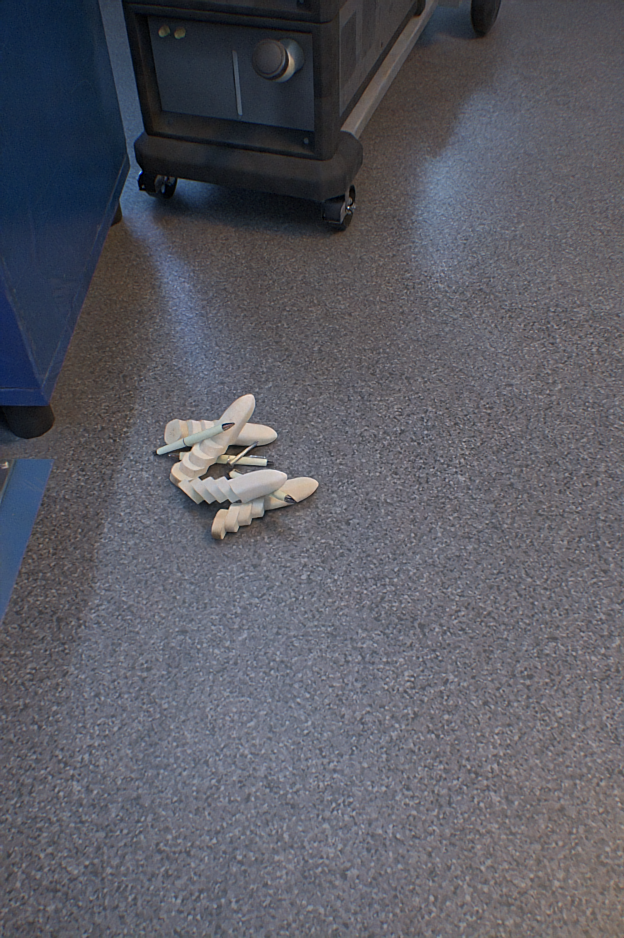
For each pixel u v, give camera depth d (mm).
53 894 759
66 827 798
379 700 875
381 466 1088
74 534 1027
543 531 1014
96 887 762
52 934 738
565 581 966
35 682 897
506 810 799
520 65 1852
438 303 1307
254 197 1521
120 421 1153
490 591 960
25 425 1116
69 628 940
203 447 1066
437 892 753
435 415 1147
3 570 993
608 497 1046
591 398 1162
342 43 1278
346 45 1300
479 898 749
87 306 1322
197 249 1417
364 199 1508
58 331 1090
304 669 900
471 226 1444
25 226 976
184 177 1403
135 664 909
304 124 1334
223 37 1273
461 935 730
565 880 757
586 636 919
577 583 964
